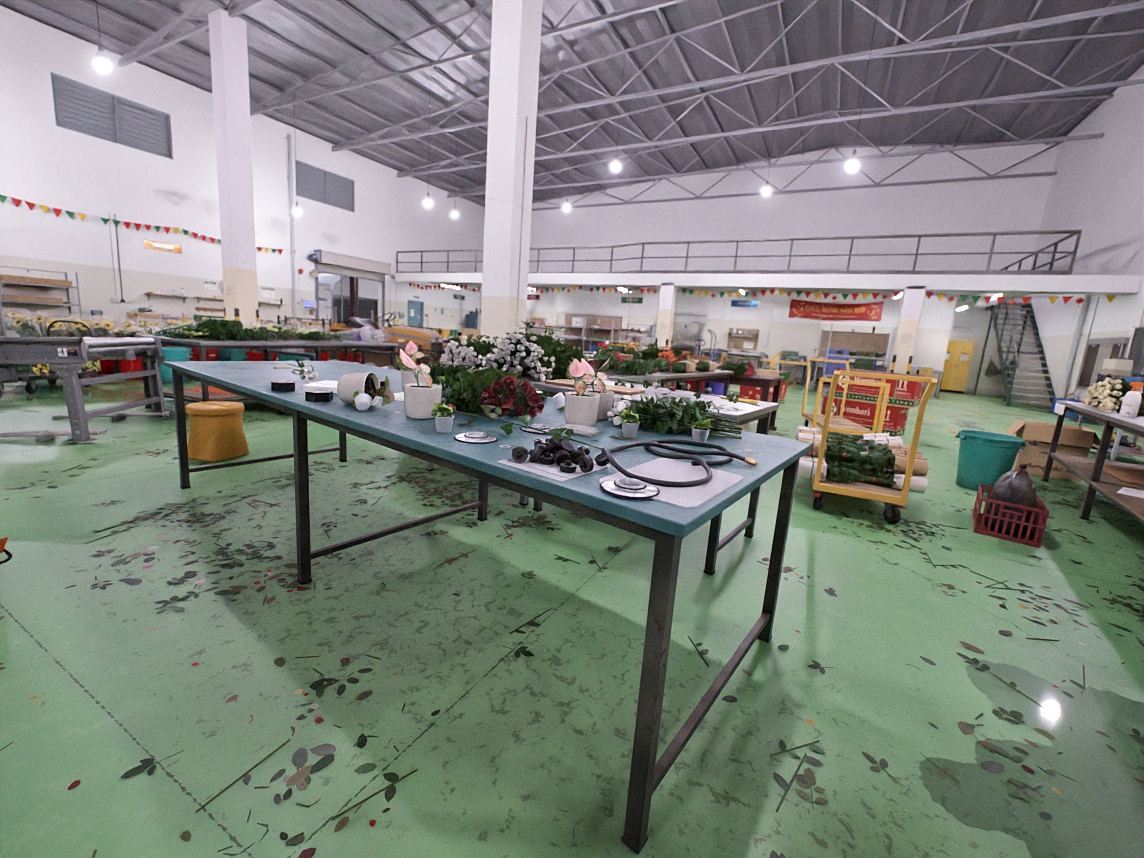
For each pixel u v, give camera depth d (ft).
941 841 3.684
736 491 3.586
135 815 3.462
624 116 52.106
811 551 8.841
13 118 36.323
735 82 45.616
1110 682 5.712
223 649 5.215
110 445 12.311
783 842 3.594
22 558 6.737
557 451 4.031
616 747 4.322
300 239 56.526
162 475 10.409
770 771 4.188
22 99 36.572
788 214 63.136
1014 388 51.445
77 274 40.568
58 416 14.564
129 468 10.702
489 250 24.223
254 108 50.034
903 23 36.377
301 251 56.835
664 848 3.492
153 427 14.416
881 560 8.665
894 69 42.262
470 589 6.753
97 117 40.423
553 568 7.521
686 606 6.707
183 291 46.867
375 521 8.808
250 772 3.846
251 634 5.489
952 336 56.493
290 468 11.490
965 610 7.130
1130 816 4.003
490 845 3.429
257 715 4.394
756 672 5.449
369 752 4.098
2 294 35.769
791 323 53.072
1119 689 5.597
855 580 7.830
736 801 3.891
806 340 52.563
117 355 13.700
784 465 4.682
